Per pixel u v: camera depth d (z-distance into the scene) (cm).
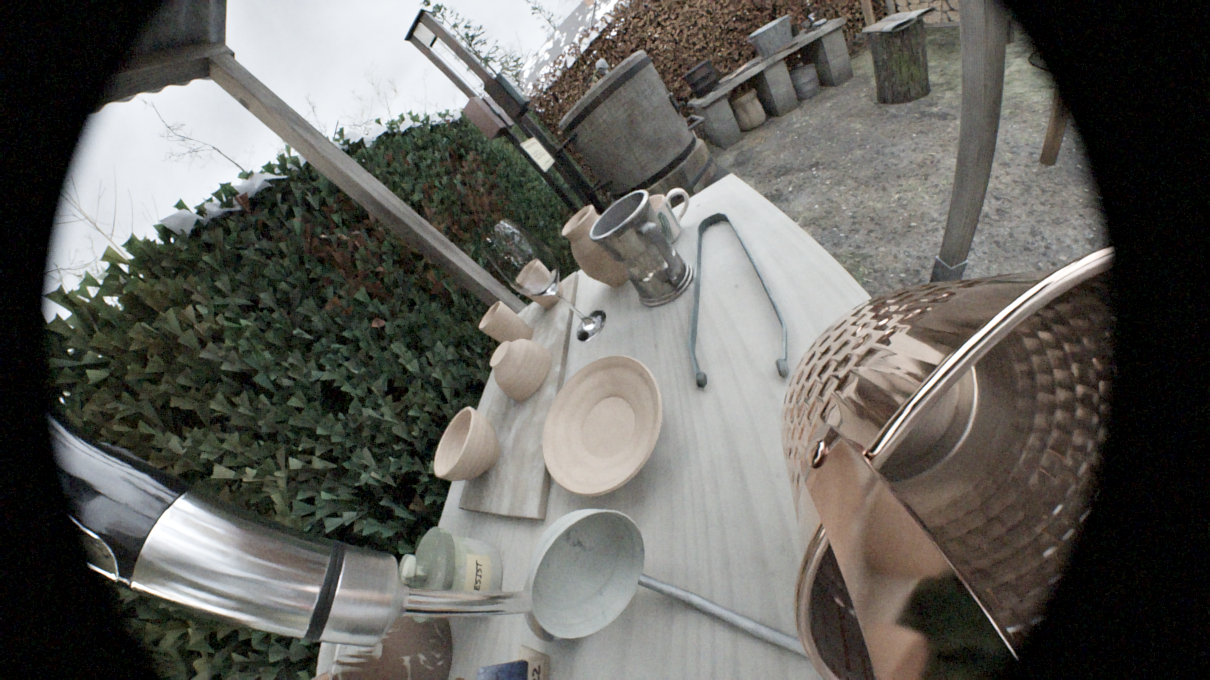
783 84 147.5
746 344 22.6
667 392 26.1
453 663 20.6
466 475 32.5
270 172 44.1
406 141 88.2
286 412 38.1
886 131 85.0
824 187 103.4
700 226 36.2
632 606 15.9
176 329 24.1
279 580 6.3
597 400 31.1
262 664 16.5
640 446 22.3
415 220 59.7
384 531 44.1
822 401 6.7
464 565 23.0
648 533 18.9
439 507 57.2
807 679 6.9
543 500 27.7
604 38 199.3
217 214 32.7
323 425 43.0
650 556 17.6
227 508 6.5
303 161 51.7
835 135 112.8
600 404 30.8
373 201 52.4
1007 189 34.2
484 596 14.7
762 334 22.0
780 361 18.2
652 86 86.1
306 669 21.1
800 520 5.9
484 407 55.8
